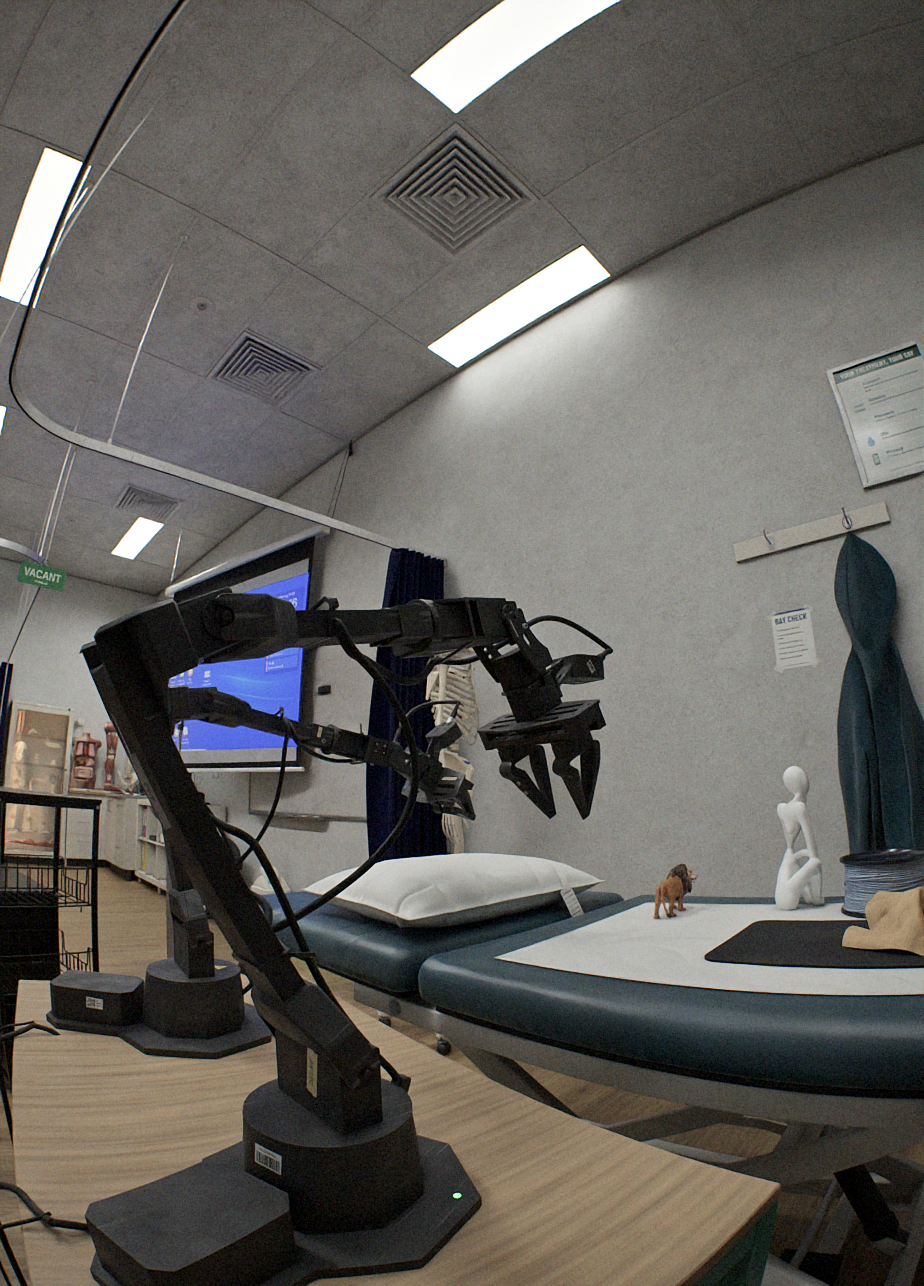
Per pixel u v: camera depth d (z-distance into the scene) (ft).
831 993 1.582
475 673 9.827
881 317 6.047
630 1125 3.136
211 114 5.815
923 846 4.625
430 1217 0.948
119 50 4.380
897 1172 2.036
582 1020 1.902
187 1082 1.534
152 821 16.743
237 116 5.939
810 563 6.401
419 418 12.492
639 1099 4.656
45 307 8.643
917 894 1.971
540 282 9.472
